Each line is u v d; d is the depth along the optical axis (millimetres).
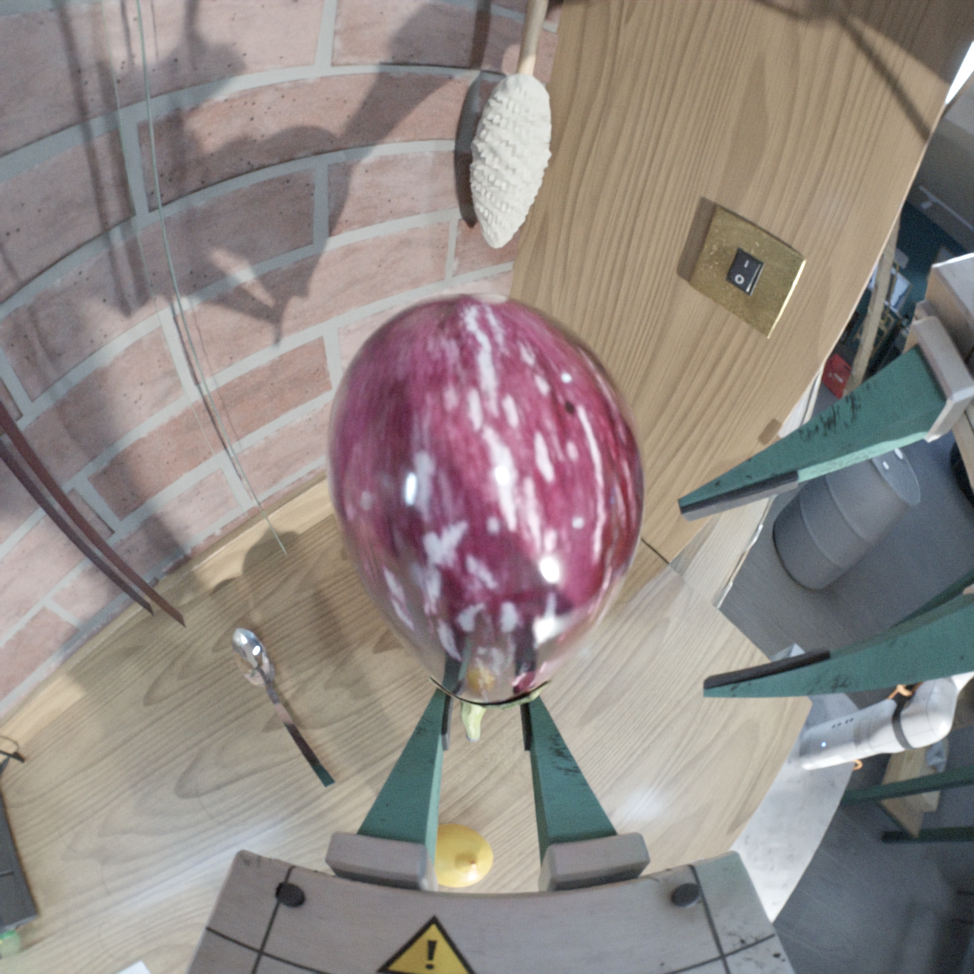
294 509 408
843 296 191
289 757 295
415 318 71
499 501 63
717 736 350
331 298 294
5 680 140
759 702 374
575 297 389
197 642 340
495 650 79
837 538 1260
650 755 339
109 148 76
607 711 367
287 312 271
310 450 391
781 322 247
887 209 120
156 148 100
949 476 2714
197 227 165
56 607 199
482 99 225
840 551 1269
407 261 322
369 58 142
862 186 125
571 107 246
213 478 313
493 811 296
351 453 70
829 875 626
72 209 82
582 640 90
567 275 379
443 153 254
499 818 291
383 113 190
